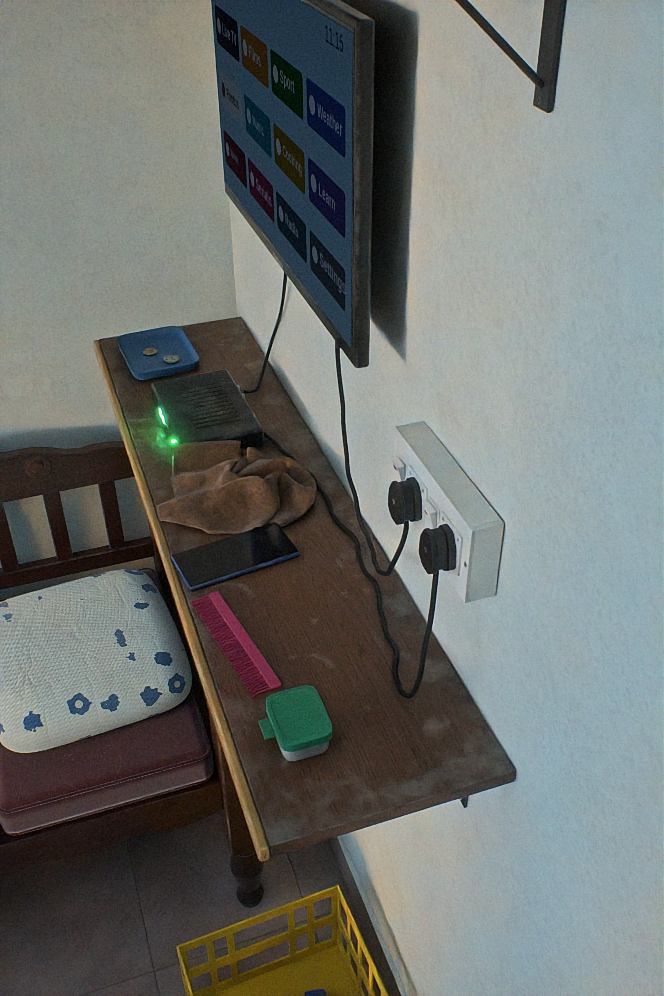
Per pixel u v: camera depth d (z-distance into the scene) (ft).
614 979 2.997
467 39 2.673
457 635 3.674
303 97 3.453
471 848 4.022
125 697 5.507
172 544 4.360
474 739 3.492
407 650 3.840
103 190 5.546
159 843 6.825
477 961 4.255
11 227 5.492
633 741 2.594
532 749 3.231
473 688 3.628
